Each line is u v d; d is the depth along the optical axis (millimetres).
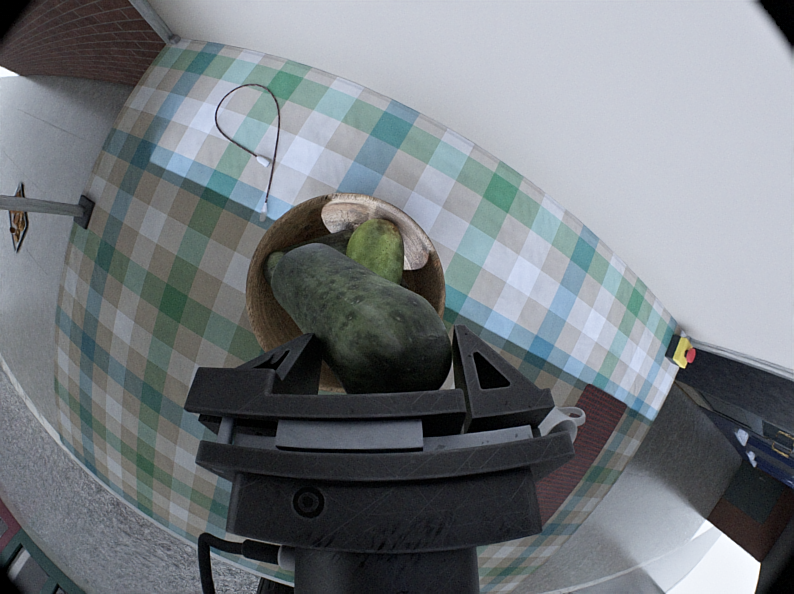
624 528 1905
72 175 934
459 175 465
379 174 450
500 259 492
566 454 60
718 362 722
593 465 602
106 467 446
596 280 524
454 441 75
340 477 63
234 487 63
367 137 439
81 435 427
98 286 403
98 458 441
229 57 379
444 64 295
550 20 156
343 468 64
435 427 80
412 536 54
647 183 279
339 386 372
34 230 906
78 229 377
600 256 518
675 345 562
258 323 353
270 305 391
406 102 426
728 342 416
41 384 1034
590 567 1963
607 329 543
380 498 62
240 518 56
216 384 82
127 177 386
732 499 2599
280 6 250
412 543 53
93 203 371
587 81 203
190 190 412
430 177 460
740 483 2624
